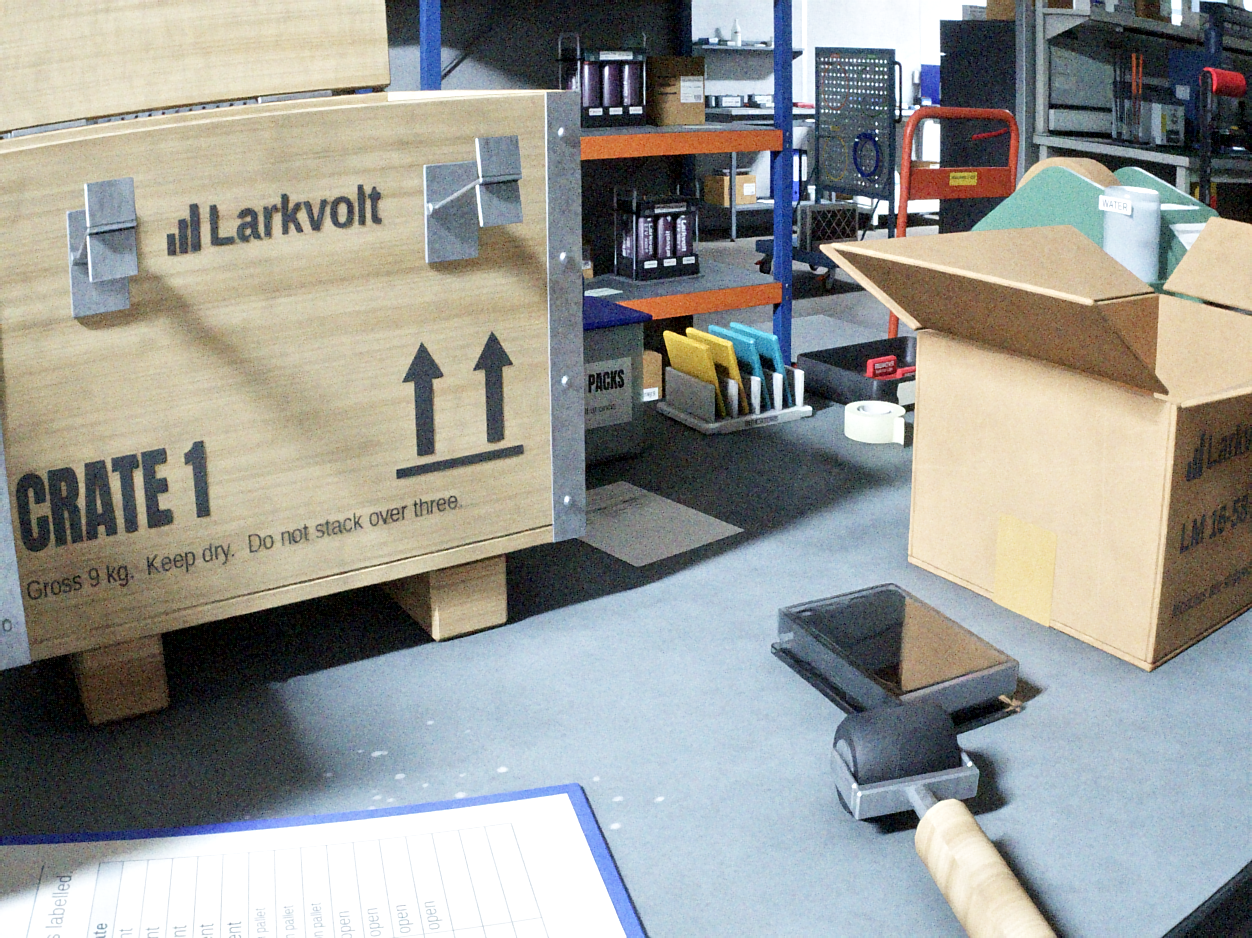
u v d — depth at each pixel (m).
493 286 0.689
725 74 9.019
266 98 0.879
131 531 0.598
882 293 0.821
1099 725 0.608
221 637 0.720
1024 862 0.503
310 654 0.702
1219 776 0.550
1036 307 0.621
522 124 0.679
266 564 0.644
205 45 0.854
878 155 6.845
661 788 0.573
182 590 0.619
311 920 0.467
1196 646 0.685
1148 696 0.633
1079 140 4.513
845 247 0.717
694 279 3.497
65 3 0.792
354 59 0.919
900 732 0.532
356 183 0.633
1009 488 0.739
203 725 0.619
